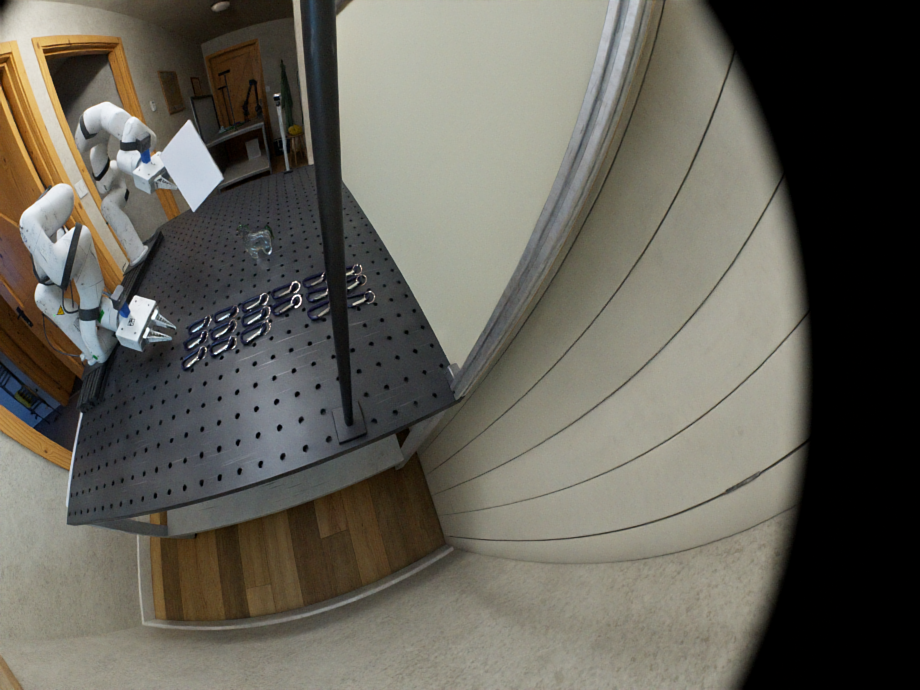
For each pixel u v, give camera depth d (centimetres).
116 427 39.6
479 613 32.4
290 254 67.2
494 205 24.8
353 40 41.4
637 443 14.1
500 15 9.6
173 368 47.9
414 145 37.6
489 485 51.9
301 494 79.2
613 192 11.9
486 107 19.1
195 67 164.3
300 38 100.8
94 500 29.9
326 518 95.5
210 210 93.7
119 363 49.4
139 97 76.4
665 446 9.7
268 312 55.3
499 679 15.5
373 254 66.1
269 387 45.4
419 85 28.6
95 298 31.6
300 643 47.9
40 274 17.7
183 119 159.2
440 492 86.5
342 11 38.4
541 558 33.2
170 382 46.0
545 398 31.1
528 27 8.0
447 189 33.3
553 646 14.0
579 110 8.7
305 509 97.1
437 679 21.6
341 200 12.3
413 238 50.1
